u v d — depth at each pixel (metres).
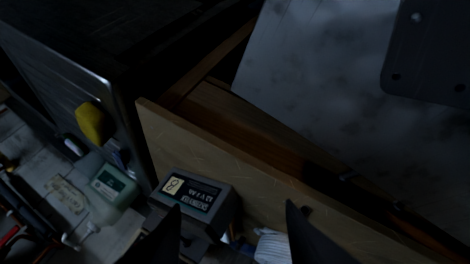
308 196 0.301
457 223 0.204
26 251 0.646
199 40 0.769
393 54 0.130
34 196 0.758
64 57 0.341
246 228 0.527
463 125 0.141
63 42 0.363
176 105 0.415
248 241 0.604
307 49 0.169
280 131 0.402
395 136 0.179
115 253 0.701
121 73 0.332
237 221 0.522
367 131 0.191
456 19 0.100
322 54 0.165
